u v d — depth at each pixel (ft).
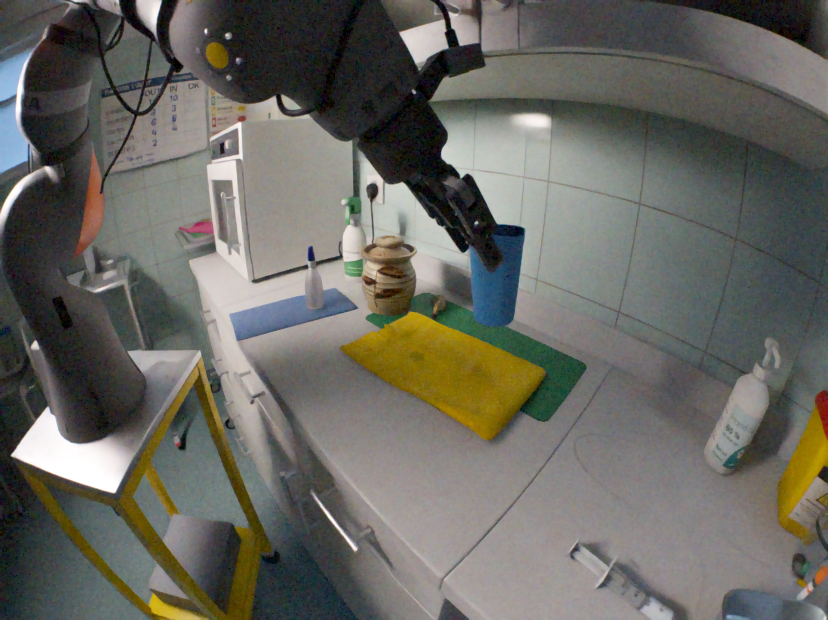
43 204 0.999
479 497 1.238
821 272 0.698
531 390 1.737
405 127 0.823
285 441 2.309
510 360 1.985
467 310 2.662
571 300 2.164
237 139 2.637
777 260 0.958
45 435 1.335
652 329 1.735
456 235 1.239
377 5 0.651
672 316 1.606
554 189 2.027
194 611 2.282
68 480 1.147
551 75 1.239
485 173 2.411
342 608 3.142
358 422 1.617
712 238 1.286
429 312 2.627
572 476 1.280
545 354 2.110
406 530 1.123
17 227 0.887
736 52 0.401
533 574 0.932
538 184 2.108
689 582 0.718
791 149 0.607
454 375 1.881
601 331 1.994
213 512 4.078
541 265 2.280
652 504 1.071
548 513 1.140
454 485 1.296
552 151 1.945
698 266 1.400
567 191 1.959
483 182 2.451
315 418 1.632
